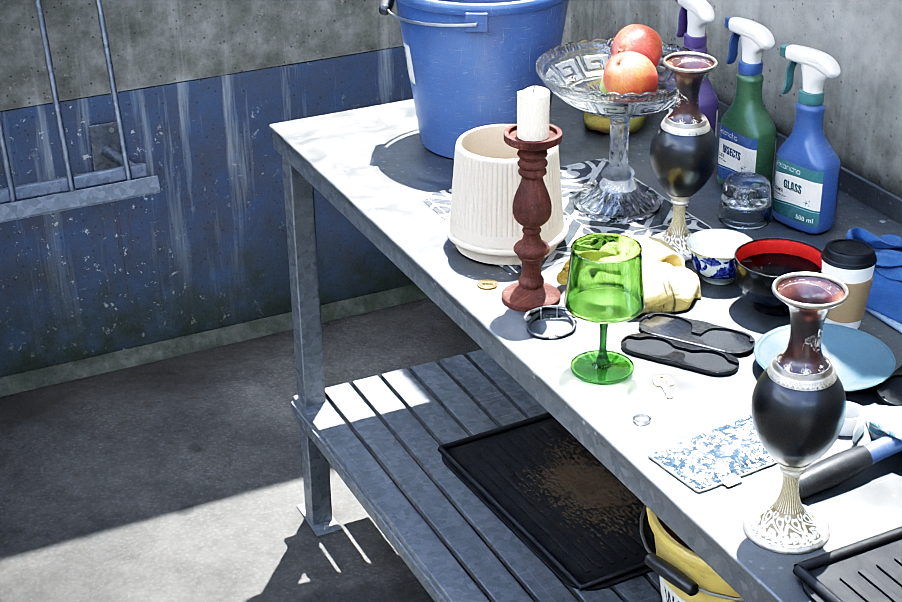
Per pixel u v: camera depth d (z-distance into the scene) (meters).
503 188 2.067
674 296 1.985
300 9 3.328
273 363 3.473
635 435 1.738
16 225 3.247
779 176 2.203
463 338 3.562
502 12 2.298
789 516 1.554
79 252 3.333
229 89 3.331
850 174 2.303
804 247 2.015
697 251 2.089
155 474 3.086
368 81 3.468
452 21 2.318
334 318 3.652
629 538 2.436
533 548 2.416
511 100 2.394
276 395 3.350
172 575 2.798
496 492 2.552
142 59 3.220
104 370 3.445
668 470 1.671
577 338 1.938
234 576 2.793
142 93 3.250
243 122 3.377
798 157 2.163
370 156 2.475
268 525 2.929
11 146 3.174
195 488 3.041
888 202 2.239
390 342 3.552
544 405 1.869
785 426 1.478
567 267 2.066
